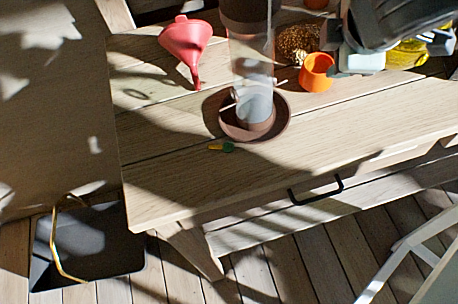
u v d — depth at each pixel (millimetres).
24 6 736
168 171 582
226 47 727
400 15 265
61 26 809
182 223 621
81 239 1433
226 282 1322
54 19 779
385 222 1393
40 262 1344
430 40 367
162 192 562
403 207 1419
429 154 1221
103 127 1161
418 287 1259
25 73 882
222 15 401
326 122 608
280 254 1361
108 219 1470
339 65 406
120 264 1366
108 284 1353
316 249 1359
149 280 1349
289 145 590
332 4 773
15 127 1048
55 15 772
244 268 1344
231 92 547
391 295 1252
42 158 1214
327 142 587
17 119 1010
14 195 1359
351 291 1270
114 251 1396
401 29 268
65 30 820
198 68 701
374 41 334
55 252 1076
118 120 648
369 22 332
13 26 764
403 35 279
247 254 1371
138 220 540
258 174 566
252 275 1328
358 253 1339
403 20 264
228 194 551
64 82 954
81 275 1356
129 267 1357
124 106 665
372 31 332
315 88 616
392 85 641
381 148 573
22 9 740
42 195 1433
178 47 645
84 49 876
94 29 840
